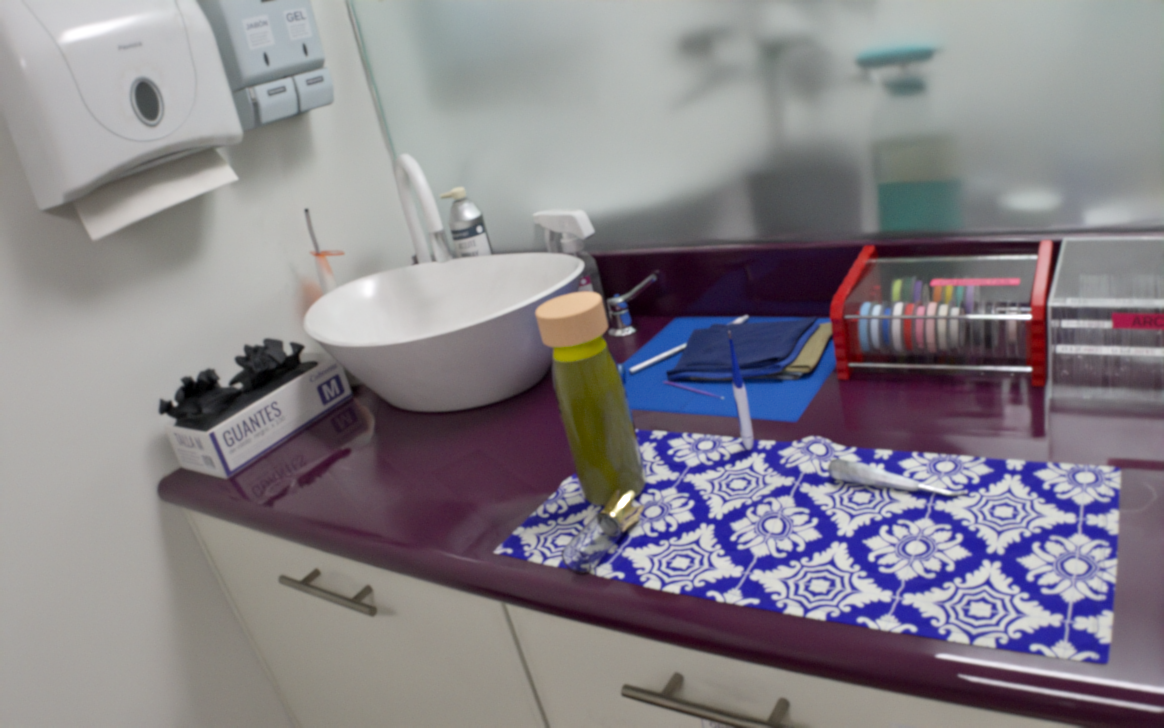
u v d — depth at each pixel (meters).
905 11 0.897
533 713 0.841
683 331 1.162
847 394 0.884
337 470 1.001
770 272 1.113
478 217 1.298
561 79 1.187
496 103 1.267
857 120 0.986
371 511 0.886
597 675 0.747
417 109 1.358
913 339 0.882
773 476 0.765
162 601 1.104
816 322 1.083
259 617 1.146
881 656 0.537
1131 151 0.827
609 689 0.747
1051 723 0.501
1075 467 0.661
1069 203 0.889
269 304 1.251
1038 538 0.593
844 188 1.034
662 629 0.633
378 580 0.890
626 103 1.148
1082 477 0.646
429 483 0.917
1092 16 0.791
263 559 1.042
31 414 0.952
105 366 1.035
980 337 0.840
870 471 0.709
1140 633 0.483
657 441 0.886
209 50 1.025
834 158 1.023
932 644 0.530
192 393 1.097
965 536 0.619
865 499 0.701
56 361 0.978
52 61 0.853
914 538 0.635
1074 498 0.624
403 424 1.086
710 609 0.622
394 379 1.049
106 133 0.914
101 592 1.028
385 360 1.016
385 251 1.444
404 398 1.087
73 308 0.995
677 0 1.040
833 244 1.049
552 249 1.248
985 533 0.616
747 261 1.125
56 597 0.976
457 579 0.758
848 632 0.562
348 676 1.062
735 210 1.131
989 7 0.846
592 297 0.740
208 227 1.158
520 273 1.234
